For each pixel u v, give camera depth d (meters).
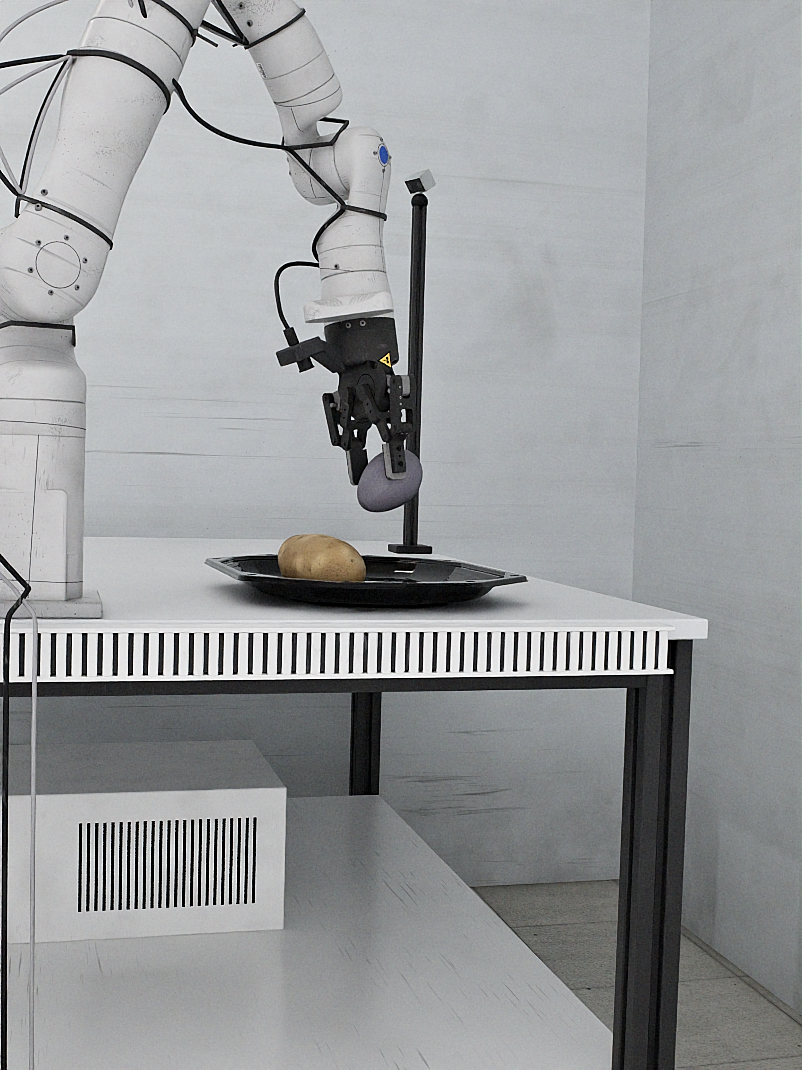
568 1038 1.427
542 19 2.658
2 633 1.082
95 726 2.516
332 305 1.342
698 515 2.474
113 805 1.680
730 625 2.346
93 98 1.144
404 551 2.156
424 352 2.633
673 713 1.282
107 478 2.499
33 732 1.064
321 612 1.243
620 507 2.748
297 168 1.391
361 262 1.380
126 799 1.684
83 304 1.149
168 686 1.157
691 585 2.497
